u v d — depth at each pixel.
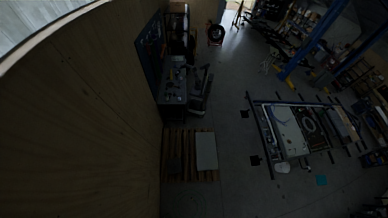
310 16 6.211
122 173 0.758
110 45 0.610
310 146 2.031
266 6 8.900
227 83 3.535
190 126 2.687
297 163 2.264
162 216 1.688
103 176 0.545
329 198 1.747
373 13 1.975
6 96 0.148
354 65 4.211
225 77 3.685
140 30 1.055
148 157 1.422
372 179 1.815
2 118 0.139
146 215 1.110
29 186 0.182
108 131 0.638
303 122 2.346
